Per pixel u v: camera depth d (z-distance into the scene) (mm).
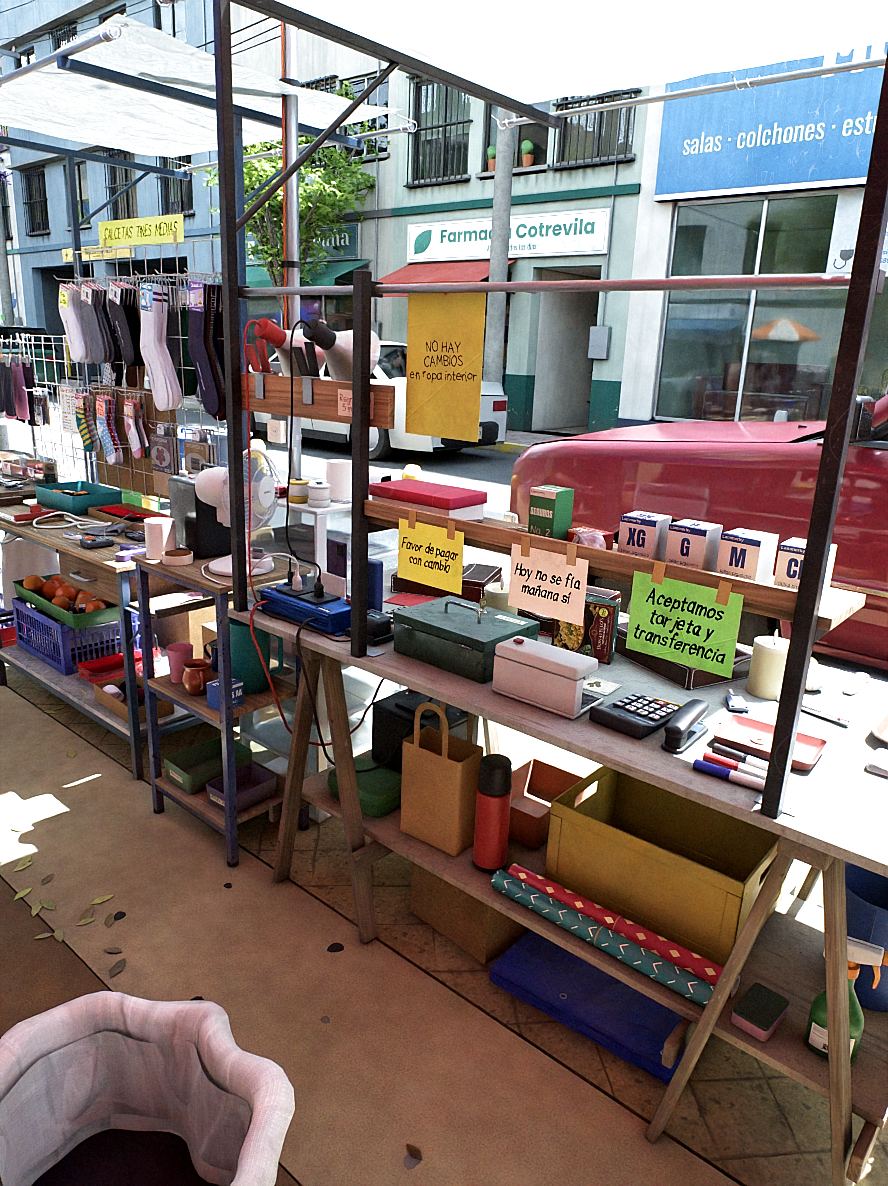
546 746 2994
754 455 2861
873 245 943
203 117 2618
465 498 1552
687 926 1586
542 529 1421
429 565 1521
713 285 1105
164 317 2784
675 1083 1433
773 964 1576
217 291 2564
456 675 1626
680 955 1539
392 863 2282
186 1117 1076
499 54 1970
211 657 2410
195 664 2276
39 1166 1039
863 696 1602
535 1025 1751
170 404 2801
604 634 1700
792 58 1952
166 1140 1081
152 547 2213
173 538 2236
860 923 1441
